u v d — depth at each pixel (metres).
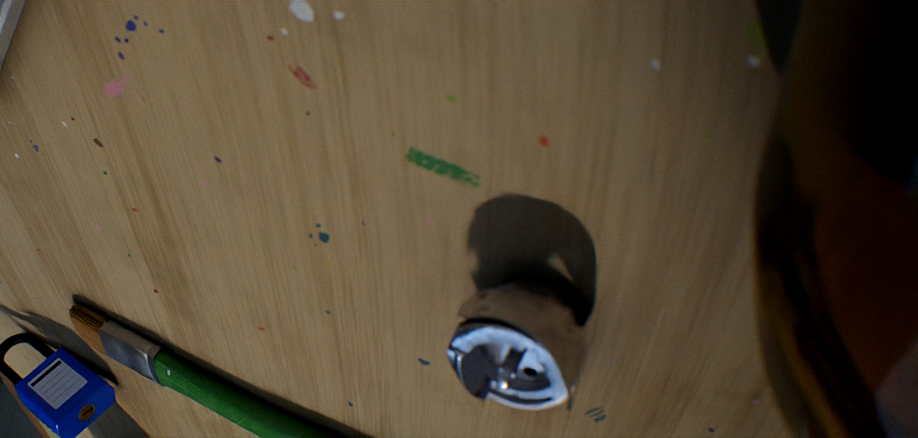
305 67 0.164
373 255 0.193
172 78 0.198
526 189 0.144
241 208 0.218
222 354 0.292
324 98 0.167
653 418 0.156
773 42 0.083
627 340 0.148
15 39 0.234
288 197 0.200
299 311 0.235
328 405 0.264
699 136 0.105
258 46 0.169
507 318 0.143
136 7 0.187
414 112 0.152
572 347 0.139
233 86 0.184
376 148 0.167
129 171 0.244
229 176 0.211
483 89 0.135
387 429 0.248
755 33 0.085
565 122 0.126
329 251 0.204
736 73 0.092
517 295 0.146
